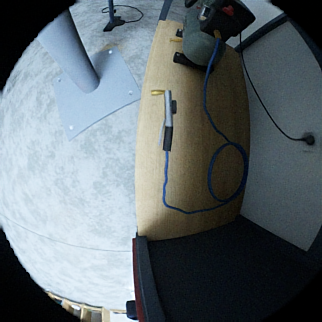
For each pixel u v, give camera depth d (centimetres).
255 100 47.7
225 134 45.5
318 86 12.0
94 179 45.3
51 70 26.8
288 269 12.3
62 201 39.1
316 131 17.1
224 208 49.6
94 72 31.3
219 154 45.2
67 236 39.2
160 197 38.7
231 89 45.5
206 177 44.0
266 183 43.2
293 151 29.8
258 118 47.7
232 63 45.4
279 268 15.0
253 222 44.1
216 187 46.3
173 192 40.1
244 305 8.1
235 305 9.2
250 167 54.3
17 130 22.2
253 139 52.3
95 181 45.6
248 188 54.3
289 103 28.5
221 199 48.1
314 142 18.4
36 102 27.0
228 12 9.5
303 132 22.7
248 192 53.9
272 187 39.5
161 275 22.7
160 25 30.5
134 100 47.0
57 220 37.2
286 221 28.3
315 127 18.6
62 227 38.3
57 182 37.9
